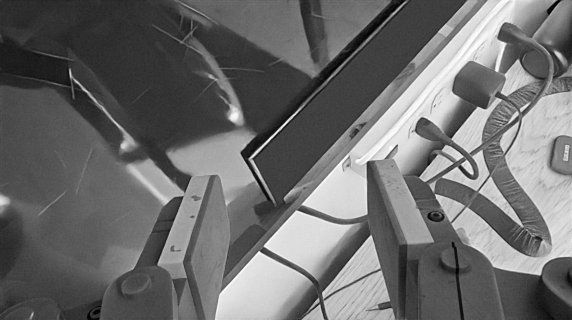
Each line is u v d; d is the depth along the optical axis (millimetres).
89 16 113
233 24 153
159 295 74
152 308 71
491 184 612
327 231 589
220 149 187
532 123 646
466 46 509
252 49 168
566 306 64
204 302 90
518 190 599
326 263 673
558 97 659
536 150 623
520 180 606
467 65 512
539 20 870
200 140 174
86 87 123
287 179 242
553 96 661
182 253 85
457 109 763
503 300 71
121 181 154
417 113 489
